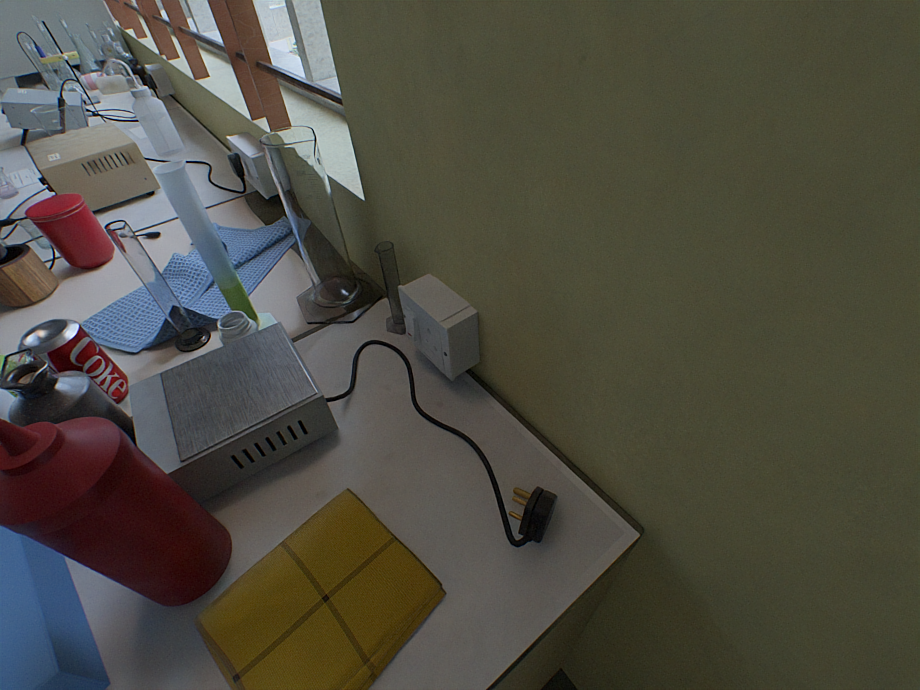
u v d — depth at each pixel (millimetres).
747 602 345
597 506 430
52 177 894
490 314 463
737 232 218
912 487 208
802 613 303
